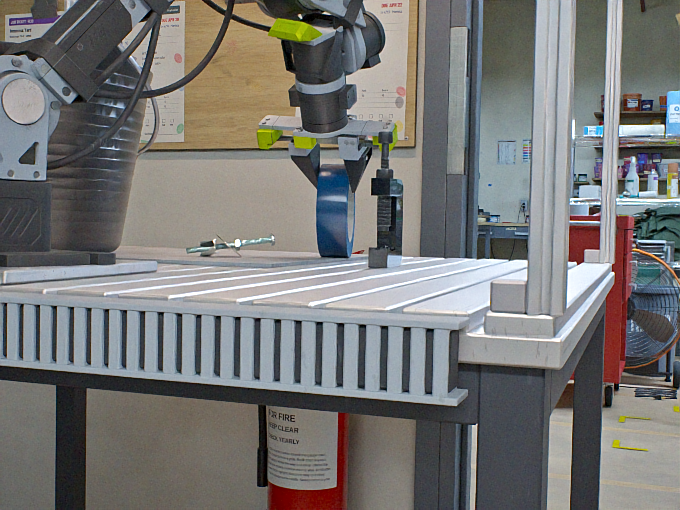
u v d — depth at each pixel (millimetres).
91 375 585
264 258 1039
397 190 969
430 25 1583
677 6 9339
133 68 1025
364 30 1016
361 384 484
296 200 1697
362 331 483
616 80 1191
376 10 1617
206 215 1767
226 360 507
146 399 1828
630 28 9511
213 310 508
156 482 1825
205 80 1746
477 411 501
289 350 494
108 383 581
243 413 1750
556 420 3944
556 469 3144
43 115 725
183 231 1786
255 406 1740
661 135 5520
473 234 1616
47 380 597
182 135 1766
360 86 1632
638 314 4959
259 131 1054
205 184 1766
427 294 606
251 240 1066
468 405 502
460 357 492
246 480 1751
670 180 5604
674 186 5597
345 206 1056
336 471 1545
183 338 516
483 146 10105
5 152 704
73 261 696
